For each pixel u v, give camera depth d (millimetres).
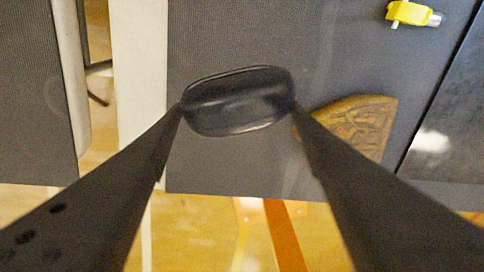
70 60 331
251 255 1608
